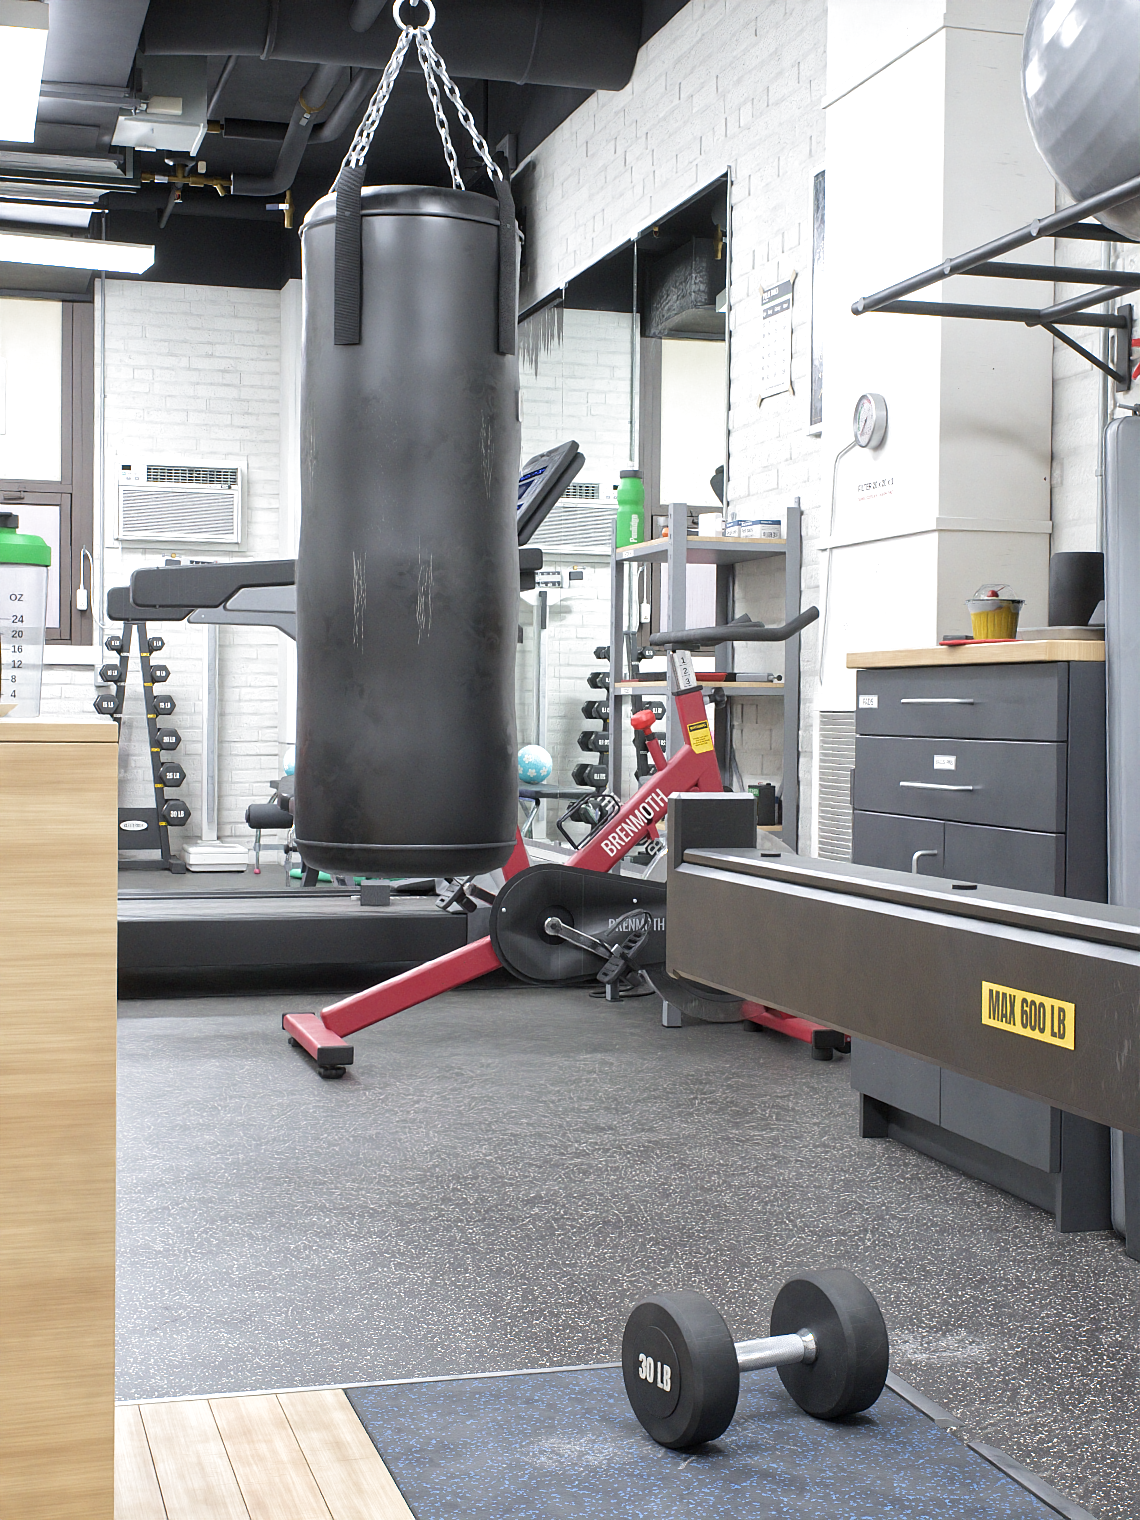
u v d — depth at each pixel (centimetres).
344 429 324.8
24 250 860.6
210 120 801.7
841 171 454.2
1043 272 345.3
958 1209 341.0
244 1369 254.8
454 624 325.1
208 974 623.8
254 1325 272.9
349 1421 233.5
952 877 357.2
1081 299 368.5
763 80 566.1
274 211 1037.4
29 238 859.8
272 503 1066.3
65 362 1045.5
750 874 107.1
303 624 332.6
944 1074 359.9
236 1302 283.3
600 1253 310.9
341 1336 268.5
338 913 588.0
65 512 1045.9
